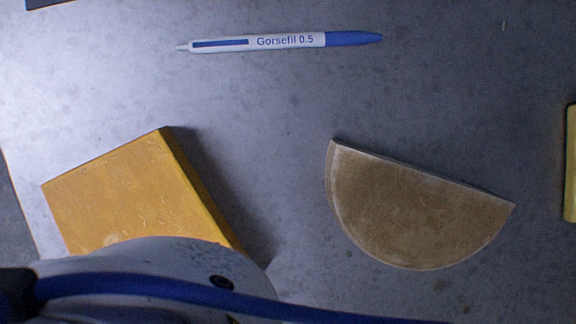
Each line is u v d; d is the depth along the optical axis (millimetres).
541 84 319
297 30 296
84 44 284
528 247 338
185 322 70
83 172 259
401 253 296
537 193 332
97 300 66
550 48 315
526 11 309
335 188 286
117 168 261
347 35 290
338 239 320
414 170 286
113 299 68
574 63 319
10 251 1136
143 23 286
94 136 293
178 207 268
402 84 308
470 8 305
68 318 60
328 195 296
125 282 66
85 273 64
